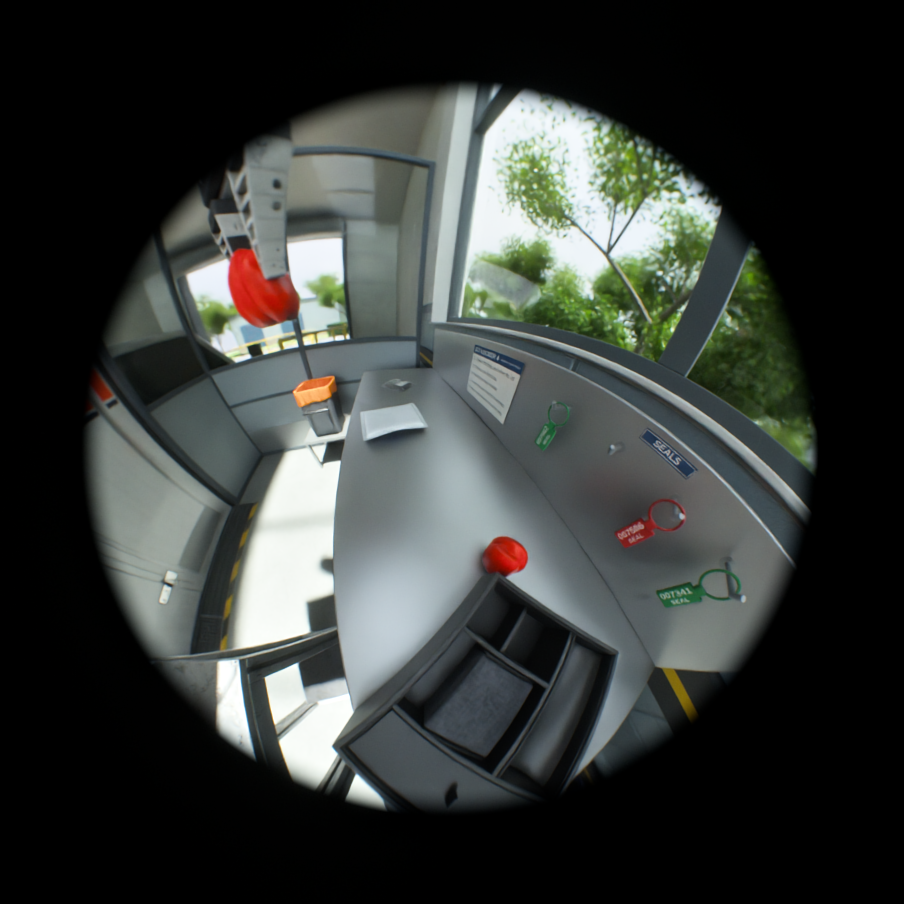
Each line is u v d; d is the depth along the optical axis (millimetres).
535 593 154
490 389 386
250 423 933
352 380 1160
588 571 169
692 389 98
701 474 62
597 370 179
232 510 706
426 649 94
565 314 3449
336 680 219
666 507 93
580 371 205
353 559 165
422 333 1078
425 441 357
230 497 690
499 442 387
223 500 650
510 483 294
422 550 191
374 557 173
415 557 182
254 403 865
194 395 425
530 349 289
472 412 485
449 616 134
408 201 860
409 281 1283
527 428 298
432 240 575
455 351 532
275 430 1099
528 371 265
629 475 135
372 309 2825
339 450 1408
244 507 803
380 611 127
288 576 579
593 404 169
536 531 223
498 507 253
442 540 204
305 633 381
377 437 349
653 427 105
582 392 181
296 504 926
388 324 3200
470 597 136
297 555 685
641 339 2601
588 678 53
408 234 1064
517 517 241
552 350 243
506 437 365
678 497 81
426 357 978
